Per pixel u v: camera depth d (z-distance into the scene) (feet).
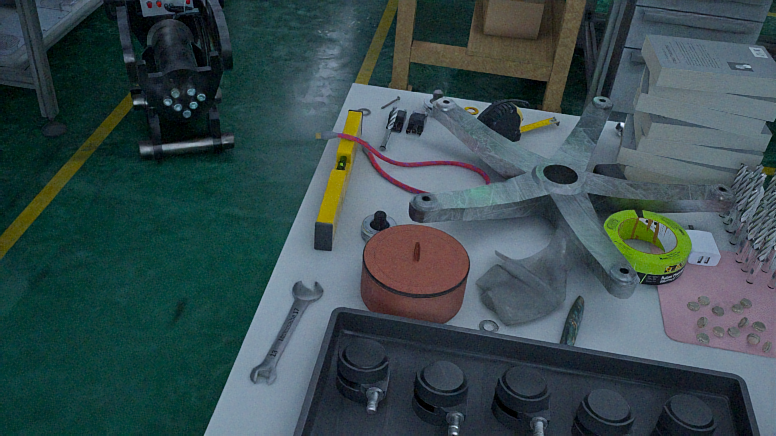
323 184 3.725
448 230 3.521
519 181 3.588
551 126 4.337
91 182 7.571
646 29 8.462
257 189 7.698
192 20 8.254
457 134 3.922
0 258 6.622
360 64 10.011
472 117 3.955
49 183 7.503
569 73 10.288
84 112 8.567
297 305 3.044
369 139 4.078
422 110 4.343
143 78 7.143
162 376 5.764
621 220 3.477
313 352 2.878
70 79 9.114
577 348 2.845
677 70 3.523
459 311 3.112
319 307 3.066
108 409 5.494
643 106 3.752
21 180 7.507
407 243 3.125
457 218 3.372
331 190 3.443
